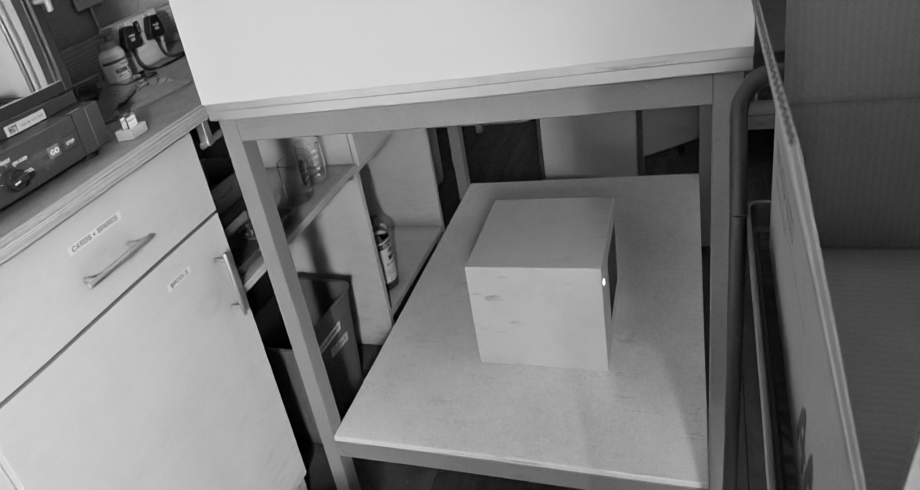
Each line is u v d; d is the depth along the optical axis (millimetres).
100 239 1020
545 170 2560
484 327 1475
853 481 302
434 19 907
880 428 500
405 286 2110
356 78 991
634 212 1934
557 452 1265
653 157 2739
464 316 1686
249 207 1207
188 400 1200
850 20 605
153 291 1122
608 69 864
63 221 958
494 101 950
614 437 1267
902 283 627
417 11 911
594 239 1399
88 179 976
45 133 967
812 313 422
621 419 1299
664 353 1426
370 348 2069
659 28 816
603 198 1537
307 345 1334
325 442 1451
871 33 601
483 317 1462
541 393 1403
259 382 1392
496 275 1398
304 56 1004
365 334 2074
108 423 1035
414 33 927
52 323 942
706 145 1959
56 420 949
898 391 525
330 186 1686
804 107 644
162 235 1140
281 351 1609
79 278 985
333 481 1652
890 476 466
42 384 928
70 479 970
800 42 627
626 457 1223
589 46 854
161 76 1417
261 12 994
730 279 768
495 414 1380
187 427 1198
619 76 864
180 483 1181
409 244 2333
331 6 951
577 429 1301
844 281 647
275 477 1446
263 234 1226
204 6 1023
